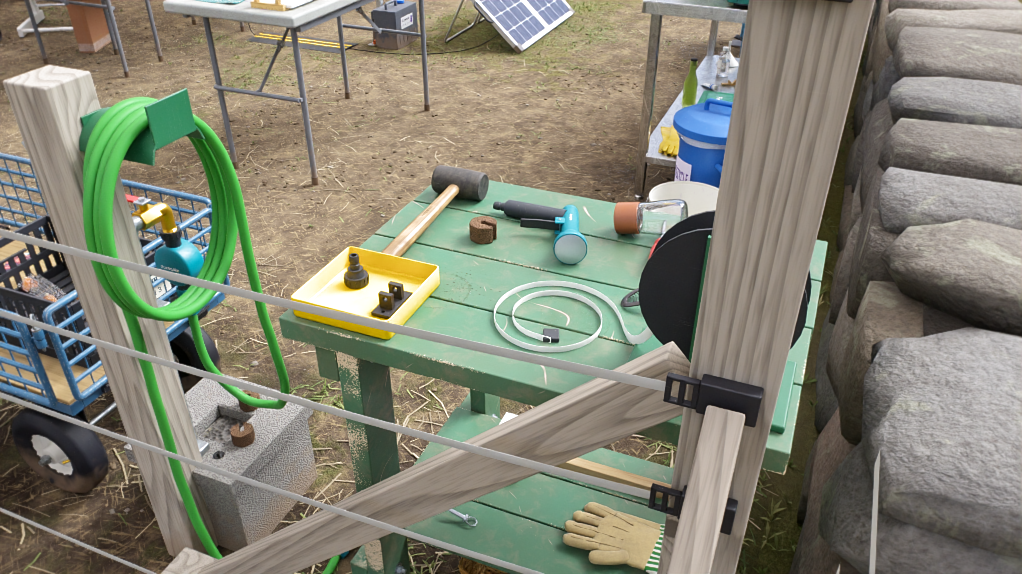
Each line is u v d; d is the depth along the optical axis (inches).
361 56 195.99
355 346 46.64
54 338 63.32
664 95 173.24
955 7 116.79
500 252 54.51
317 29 216.09
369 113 163.66
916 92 83.73
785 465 39.02
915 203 64.42
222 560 59.85
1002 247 56.56
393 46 200.26
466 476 42.41
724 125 107.04
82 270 54.66
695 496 30.37
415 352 45.15
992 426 42.08
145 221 57.74
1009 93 83.17
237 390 69.44
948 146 72.61
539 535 60.94
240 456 68.38
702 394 31.56
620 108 166.52
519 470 40.56
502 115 162.95
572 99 170.96
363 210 127.77
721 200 27.86
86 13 193.32
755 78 25.32
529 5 212.10
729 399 31.18
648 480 64.42
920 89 85.20
